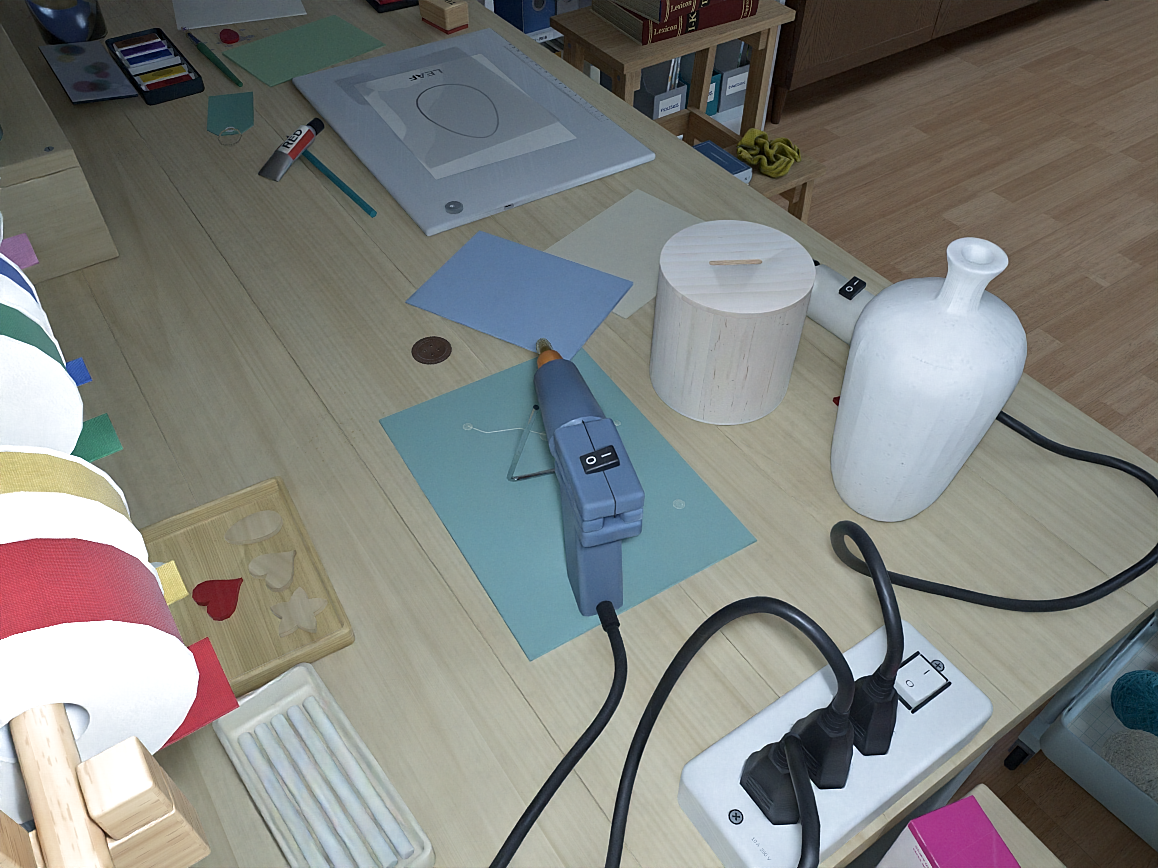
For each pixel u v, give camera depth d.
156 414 0.632
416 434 0.616
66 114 0.920
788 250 0.595
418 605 0.527
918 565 0.547
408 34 1.050
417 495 0.583
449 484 0.586
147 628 0.185
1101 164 2.277
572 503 0.449
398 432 0.618
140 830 0.174
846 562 0.499
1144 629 1.184
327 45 1.025
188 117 0.917
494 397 0.641
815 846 0.329
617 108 0.931
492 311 0.703
